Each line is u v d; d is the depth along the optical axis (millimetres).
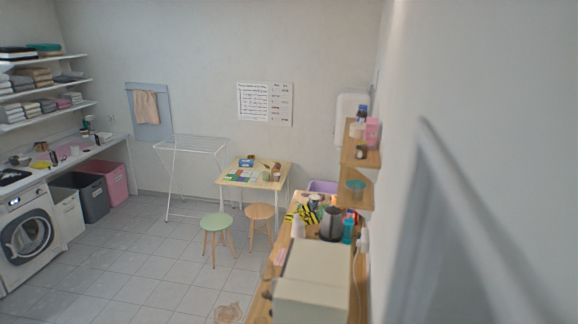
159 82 3808
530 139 343
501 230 383
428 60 863
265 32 3358
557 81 308
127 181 4444
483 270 380
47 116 3393
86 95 4066
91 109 4134
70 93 3818
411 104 1040
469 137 514
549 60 325
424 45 936
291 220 2412
